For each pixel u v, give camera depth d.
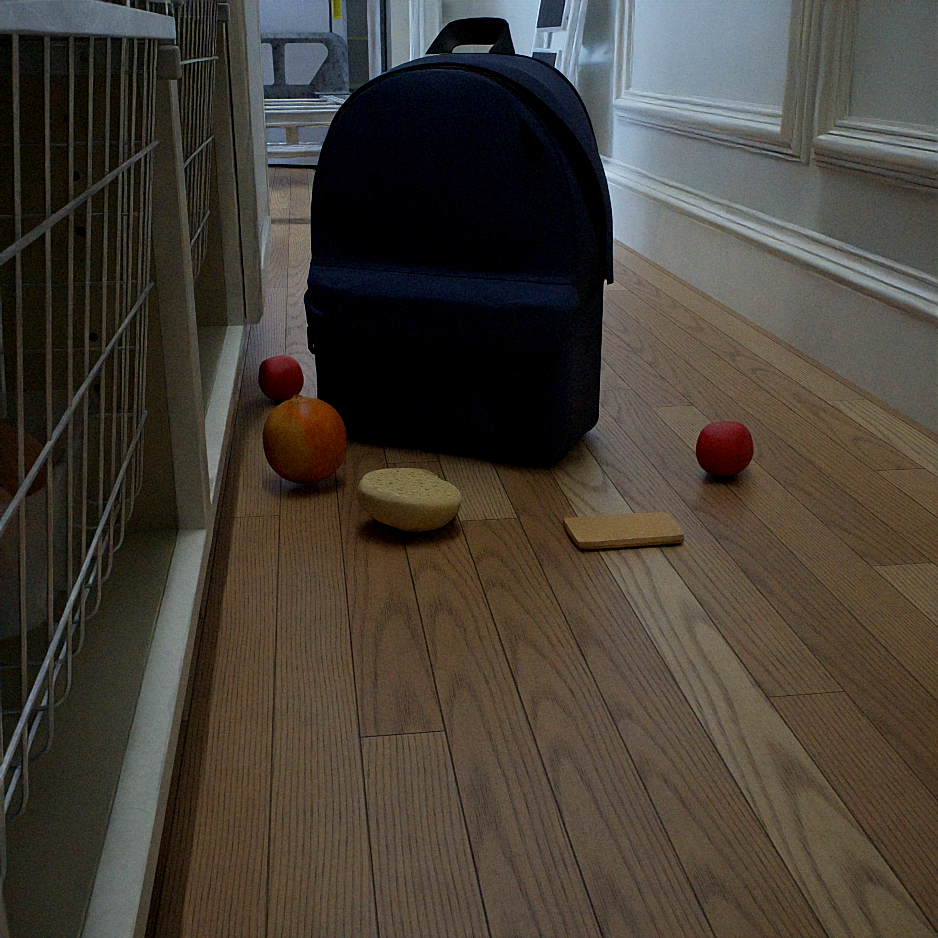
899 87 1.479
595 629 0.933
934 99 1.399
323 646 0.909
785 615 0.955
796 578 1.020
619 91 2.690
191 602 0.675
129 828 0.480
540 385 1.243
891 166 1.464
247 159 1.307
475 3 4.885
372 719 0.810
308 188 3.786
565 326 1.206
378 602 0.980
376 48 3.064
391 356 1.314
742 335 1.866
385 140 1.247
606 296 2.157
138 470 0.712
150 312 0.728
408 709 0.822
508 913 0.629
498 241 1.232
